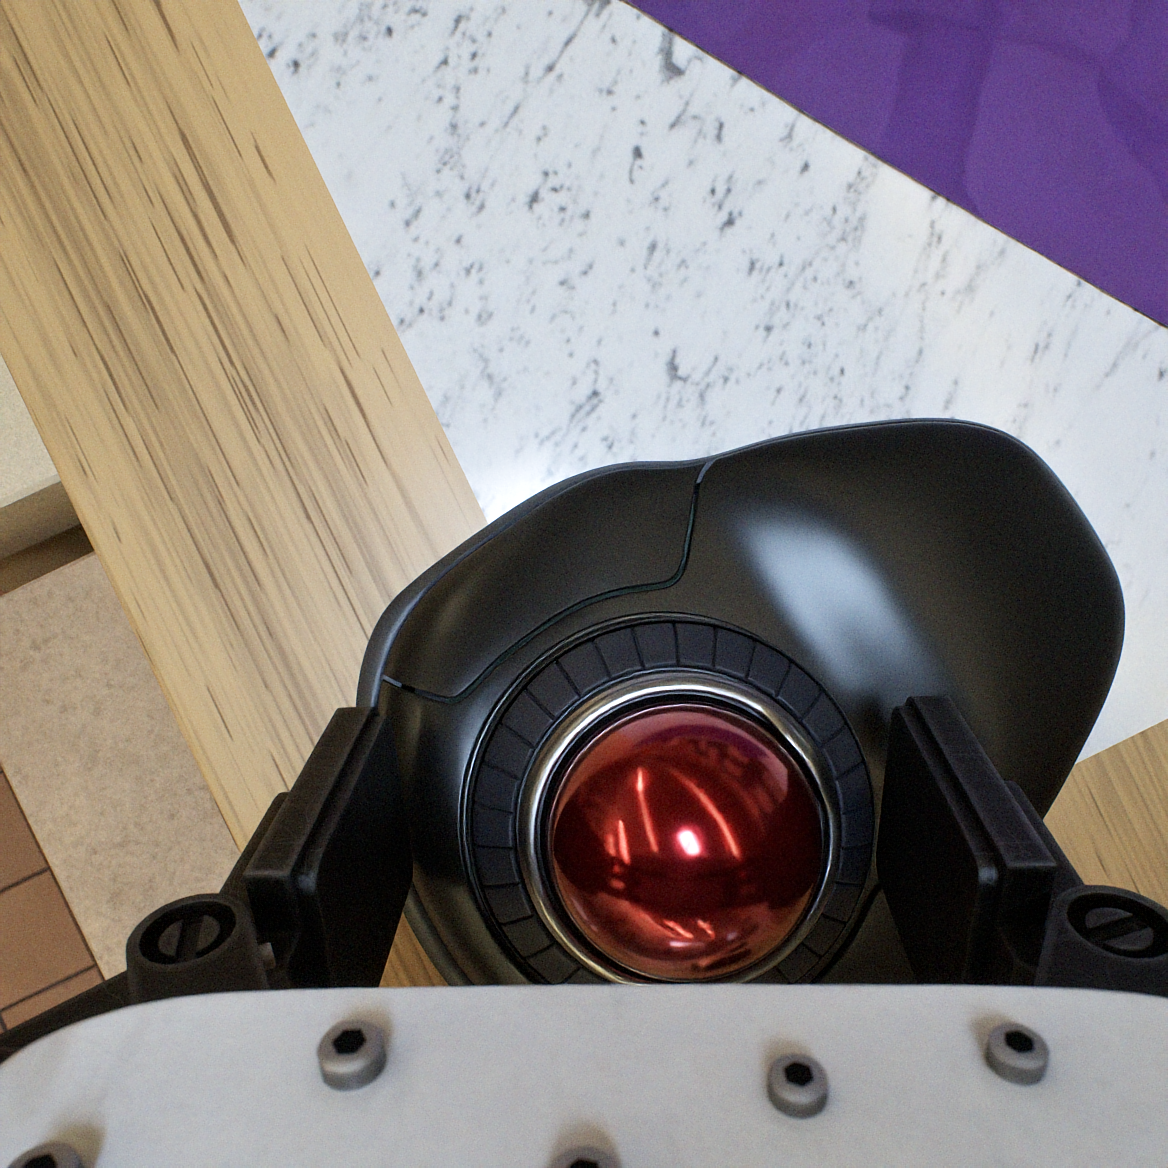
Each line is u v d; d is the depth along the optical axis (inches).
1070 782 6.83
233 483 6.70
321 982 4.34
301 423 6.72
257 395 6.71
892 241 6.81
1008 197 6.78
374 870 5.01
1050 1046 2.49
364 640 6.70
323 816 4.46
